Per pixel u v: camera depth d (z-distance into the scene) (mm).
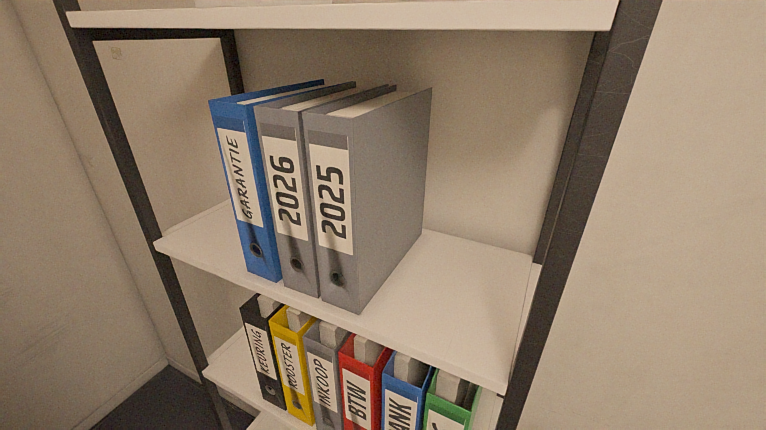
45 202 1426
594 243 653
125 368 1896
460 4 285
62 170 1453
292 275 590
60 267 1523
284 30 762
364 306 567
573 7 253
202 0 521
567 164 579
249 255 626
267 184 518
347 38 703
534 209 678
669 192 563
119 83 1127
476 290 610
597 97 270
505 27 278
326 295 571
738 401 657
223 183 1102
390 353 671
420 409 591
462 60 621
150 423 1808
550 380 841
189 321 877
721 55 469
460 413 543
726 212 540
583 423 852
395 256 650
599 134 280
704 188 540
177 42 927
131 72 1074
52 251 1484
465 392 828
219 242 742
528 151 636
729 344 621
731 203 533
